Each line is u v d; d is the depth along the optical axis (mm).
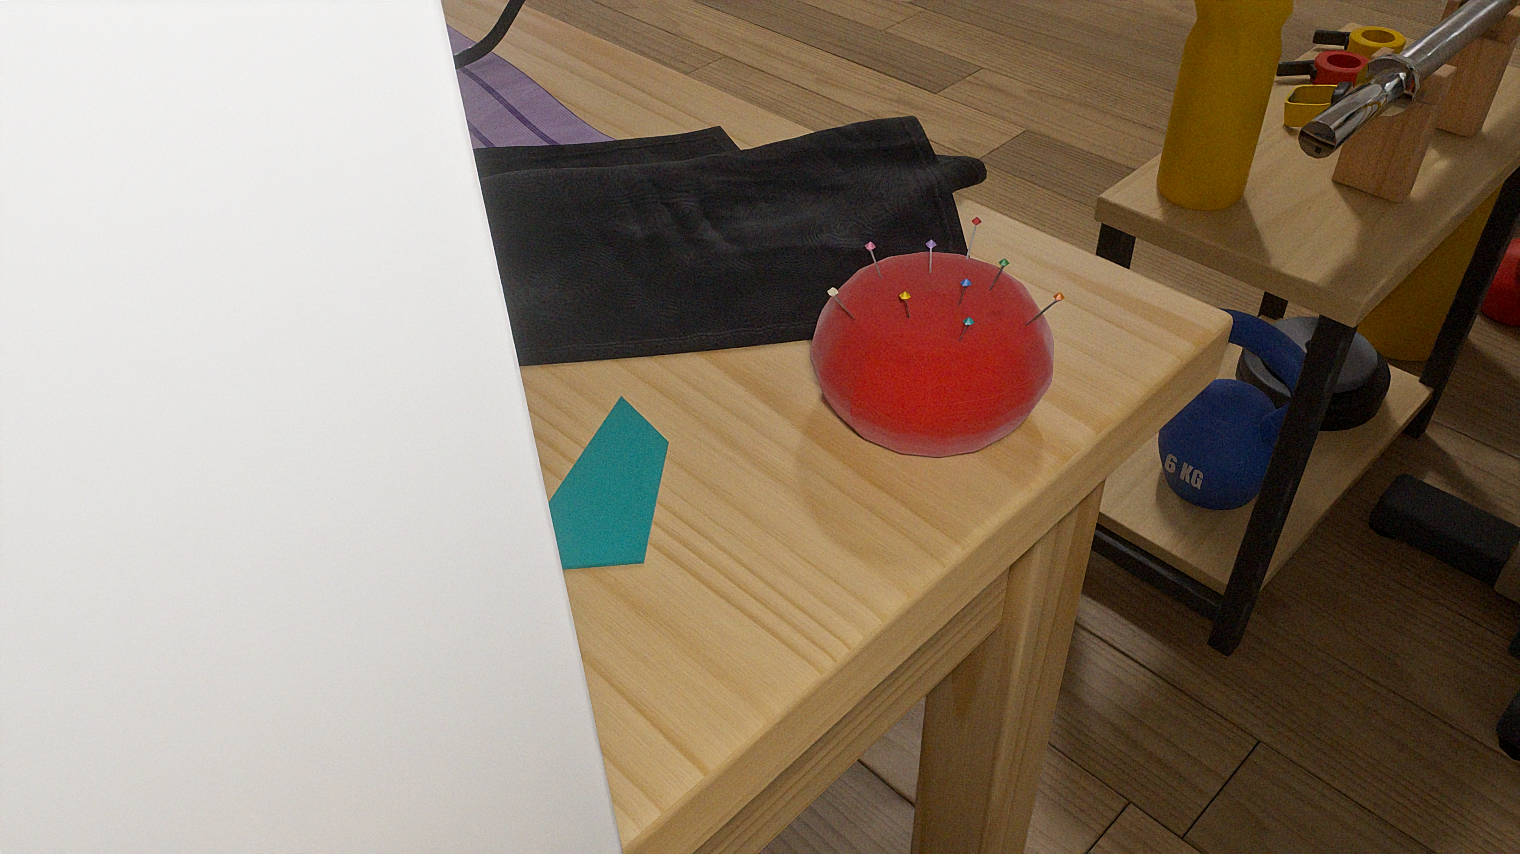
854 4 2457
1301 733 1139
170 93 73
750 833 398
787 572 336
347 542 100
